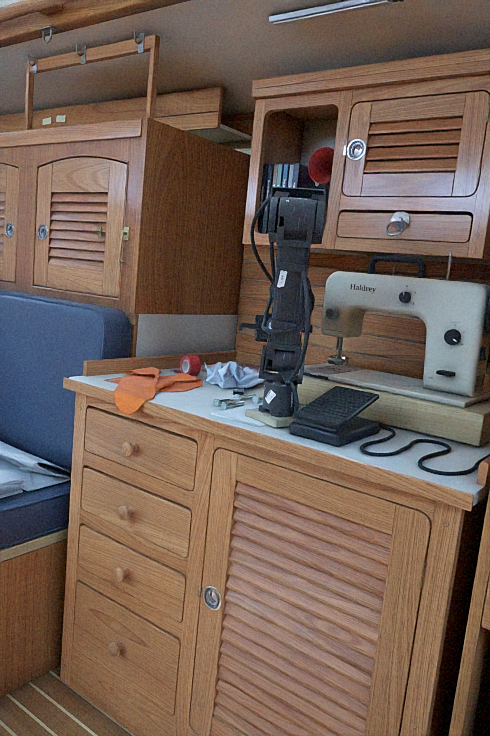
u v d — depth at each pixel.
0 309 1.688
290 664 1.055
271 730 1.085
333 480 0.967
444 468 0.926
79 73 1.742
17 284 1.796
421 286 1.177
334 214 1.379
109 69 1.675
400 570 0.908
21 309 1.630
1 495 1.339
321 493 0.982
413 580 0.897
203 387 1.377
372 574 0.940
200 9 1.295
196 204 1.612
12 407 1.666
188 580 1.175
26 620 1.394
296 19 1.227
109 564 1.314
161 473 1.200
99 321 1.447
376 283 1.232
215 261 1.713
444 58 1.193
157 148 1.469
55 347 1.543
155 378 1.362
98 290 1.581
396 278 1.210
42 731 1.288
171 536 1.195
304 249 0.986
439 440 1.099
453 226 1.221
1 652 1.353
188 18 1.339
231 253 1.765
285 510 1.043
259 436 1.022
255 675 1.102
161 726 1.249
